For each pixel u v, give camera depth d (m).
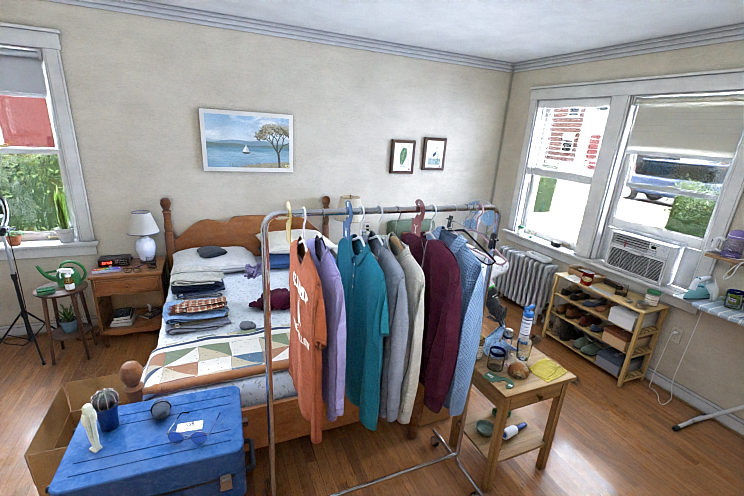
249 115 3.172
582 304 3.177
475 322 1.429
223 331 2.206
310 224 3.646
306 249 1.255
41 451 1.611
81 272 3.074
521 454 2.013
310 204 3.659
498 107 4.158
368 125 3.637
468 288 1.432
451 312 1.354
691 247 2.747
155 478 1.187
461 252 1.454
